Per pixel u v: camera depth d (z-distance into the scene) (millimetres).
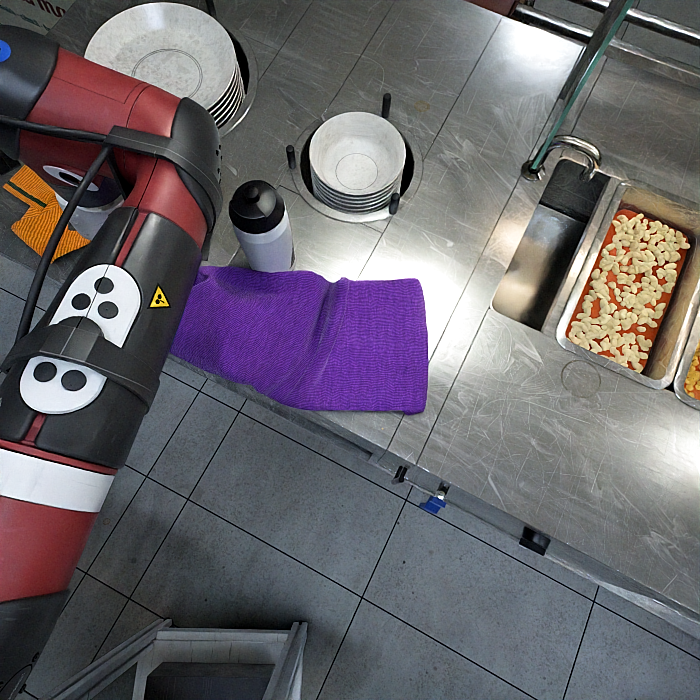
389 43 902
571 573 1488
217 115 870
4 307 1707
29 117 394
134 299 355
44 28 1486
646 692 1407
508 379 728
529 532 775
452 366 733
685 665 1427
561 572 1489
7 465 309
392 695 1396
